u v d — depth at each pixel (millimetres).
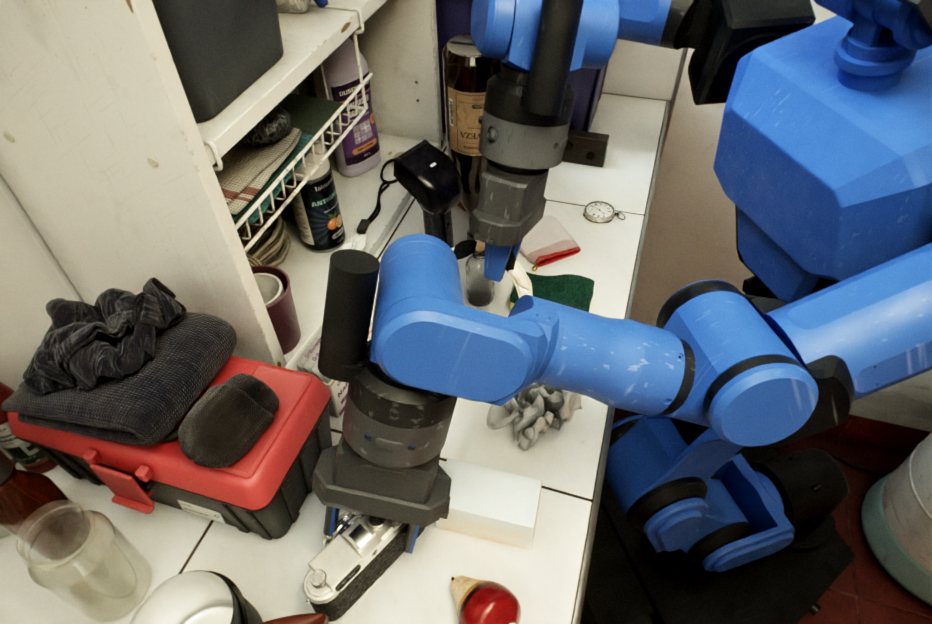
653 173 1069
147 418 518
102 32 450
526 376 420
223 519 624
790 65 613
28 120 542
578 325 453
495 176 615
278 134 701
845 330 462
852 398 469
